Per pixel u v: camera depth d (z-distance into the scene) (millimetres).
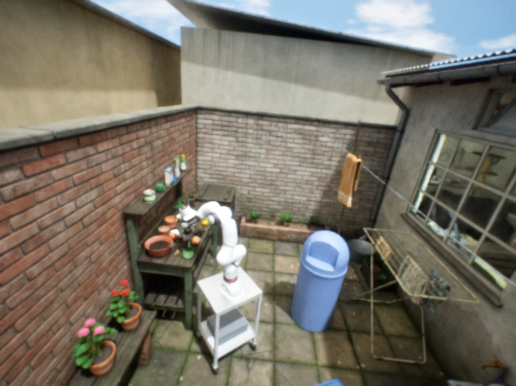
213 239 3400
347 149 3756
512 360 1754
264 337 2444
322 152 3785
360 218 4182
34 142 1128
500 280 1970
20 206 1123
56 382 1462
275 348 2348
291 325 2600
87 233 1580
